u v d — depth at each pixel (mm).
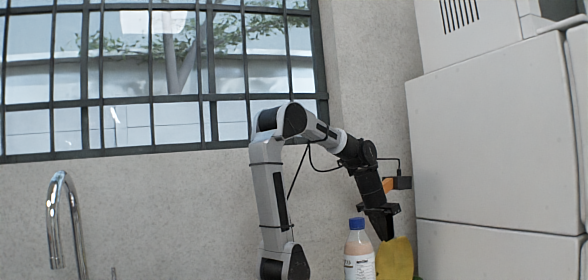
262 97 1003
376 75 1061
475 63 752
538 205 631
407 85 977
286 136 666
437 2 892
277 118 680
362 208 960
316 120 757
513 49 656
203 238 857
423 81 916
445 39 884
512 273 689
